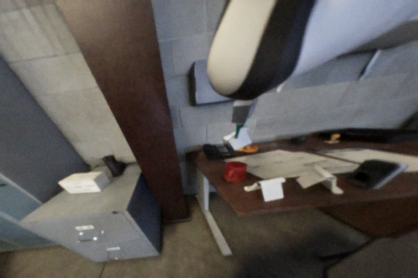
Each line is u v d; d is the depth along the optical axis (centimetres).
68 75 63.4
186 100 74.0
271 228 82.5
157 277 64.9
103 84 31.5
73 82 65.3
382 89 77.1
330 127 91.8
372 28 8.4
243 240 77.4
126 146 90.4
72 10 23.0
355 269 32.6
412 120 92.0
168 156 50.5
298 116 84.6
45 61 59.6
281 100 77.4
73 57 59.3
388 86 76.3
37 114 68.1
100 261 75.6
